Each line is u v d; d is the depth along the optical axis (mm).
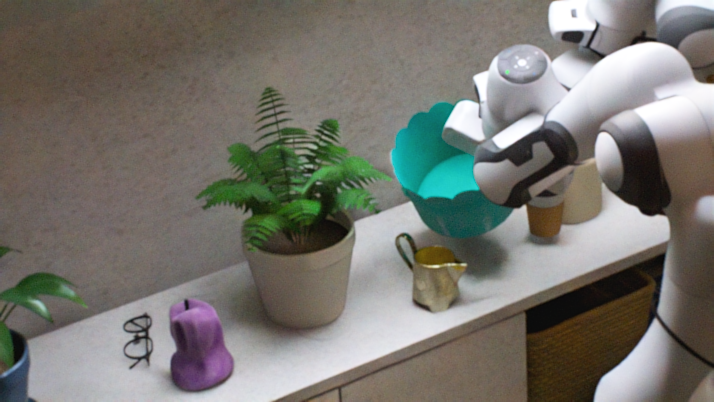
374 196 2912
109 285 2697
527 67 2330
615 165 1943
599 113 2089
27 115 2510
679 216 1952
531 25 2952
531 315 3094
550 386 2837
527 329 3099
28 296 2263
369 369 2527
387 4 2775
